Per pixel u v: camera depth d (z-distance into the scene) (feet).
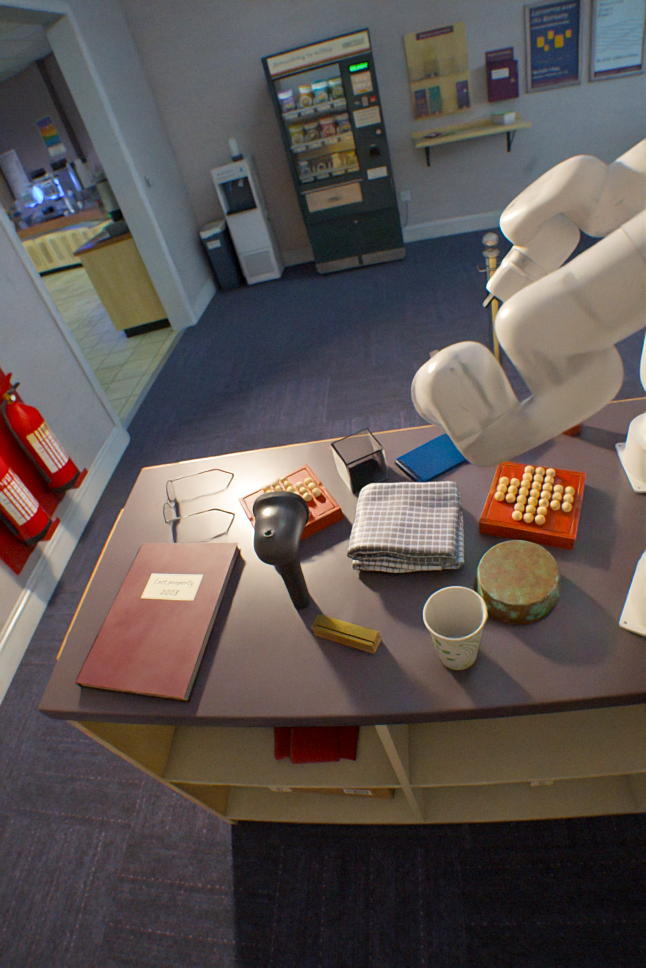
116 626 2.780
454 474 3.117
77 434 8.702
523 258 2.371
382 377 9.671
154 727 3.503
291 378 10.467
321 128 12.611
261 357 11.529
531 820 3.949
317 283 14.259
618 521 2.552
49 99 21.593
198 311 14.458
